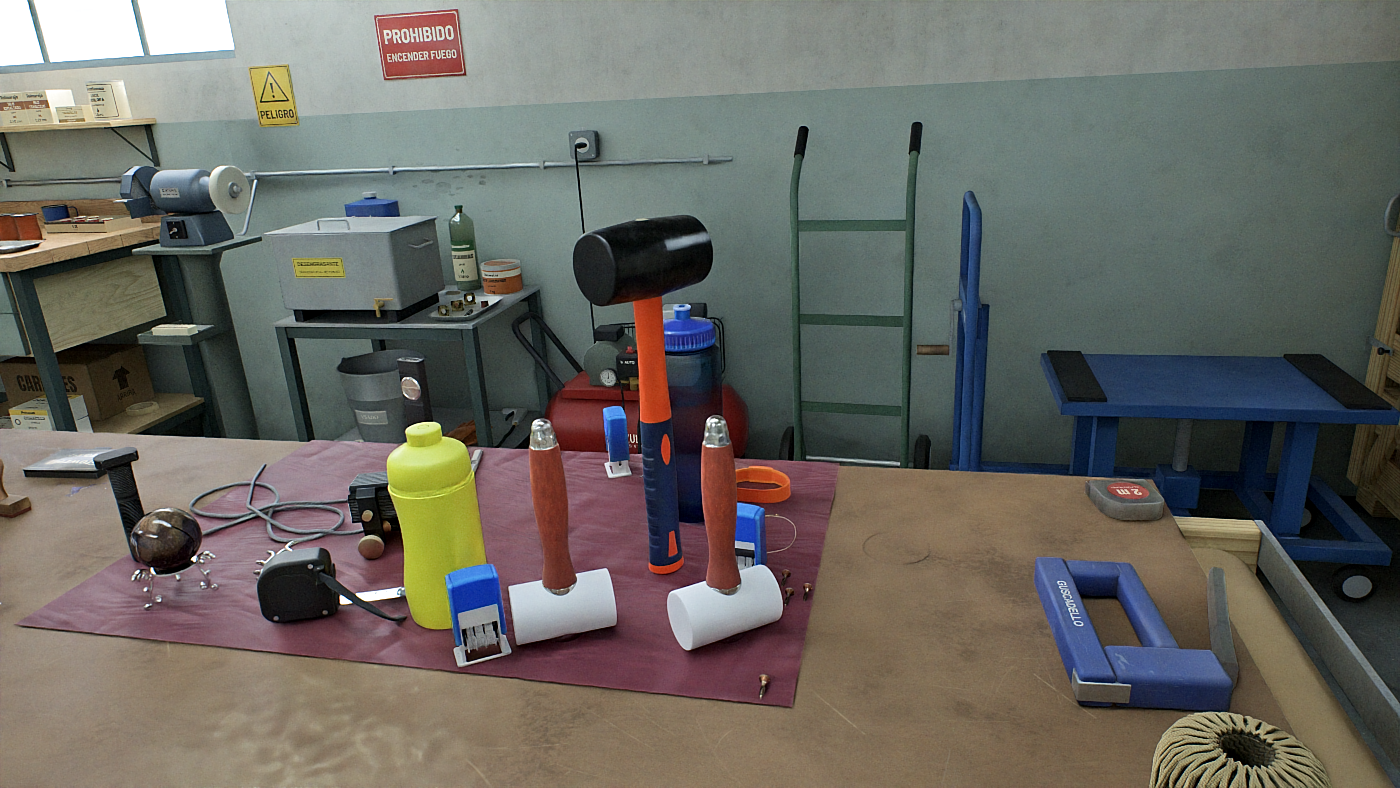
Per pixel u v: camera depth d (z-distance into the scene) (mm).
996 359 2866
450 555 789
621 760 645
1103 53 2520
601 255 745
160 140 3286
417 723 695
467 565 802
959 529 938
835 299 2919
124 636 830
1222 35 2442
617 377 2780
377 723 697
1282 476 2233
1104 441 2280
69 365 3277
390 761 657
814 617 801
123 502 935
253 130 3189
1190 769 508
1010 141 2647
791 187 2615
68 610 876
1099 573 798
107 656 802
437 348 3312
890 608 808
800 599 827
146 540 846
